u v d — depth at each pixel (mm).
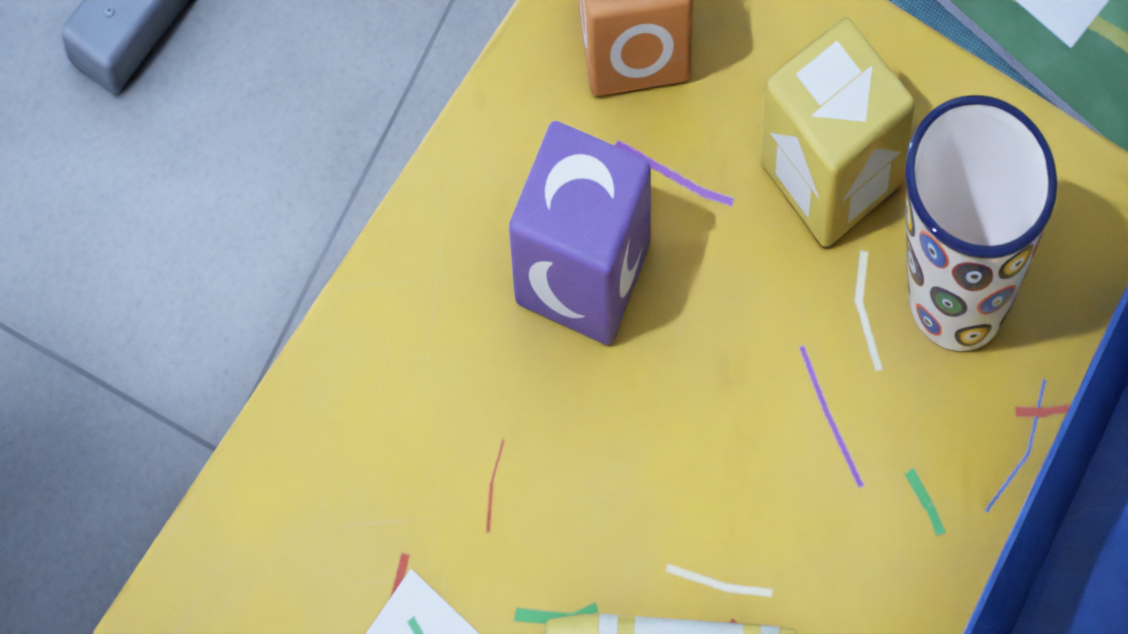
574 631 635
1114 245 704
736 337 692
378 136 1358
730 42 748
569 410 682
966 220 694
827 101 685
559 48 749
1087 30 809
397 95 1373
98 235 1330
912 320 693
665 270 705
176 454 1256
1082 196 713
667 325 695
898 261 704
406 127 1361
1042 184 650
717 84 740
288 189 1341
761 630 632
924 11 822
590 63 725
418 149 732
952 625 643
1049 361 685
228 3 1412
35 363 1288
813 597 649
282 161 1352
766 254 707
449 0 1407
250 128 1364
